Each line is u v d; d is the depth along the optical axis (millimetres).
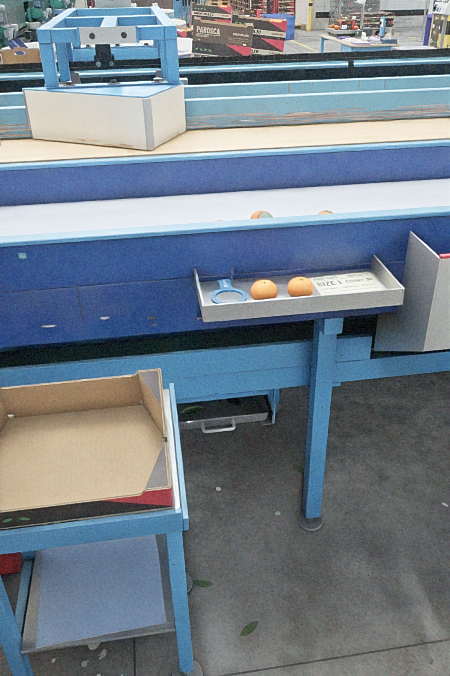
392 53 2568
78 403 1354
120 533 1179
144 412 1376
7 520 1106
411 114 2160
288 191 1872
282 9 18864
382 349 1629
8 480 1245
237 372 1671
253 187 1887
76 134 1921
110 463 1279
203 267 1367
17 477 1250
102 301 1373
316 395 1665
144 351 1762
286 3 18795
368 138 1944
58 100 1886
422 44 13901
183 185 1850
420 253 1345
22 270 1306
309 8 17207
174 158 1800
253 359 1655
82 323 1395
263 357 1657
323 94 2081
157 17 2215
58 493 1226
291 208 1739
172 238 1320
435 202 1764
